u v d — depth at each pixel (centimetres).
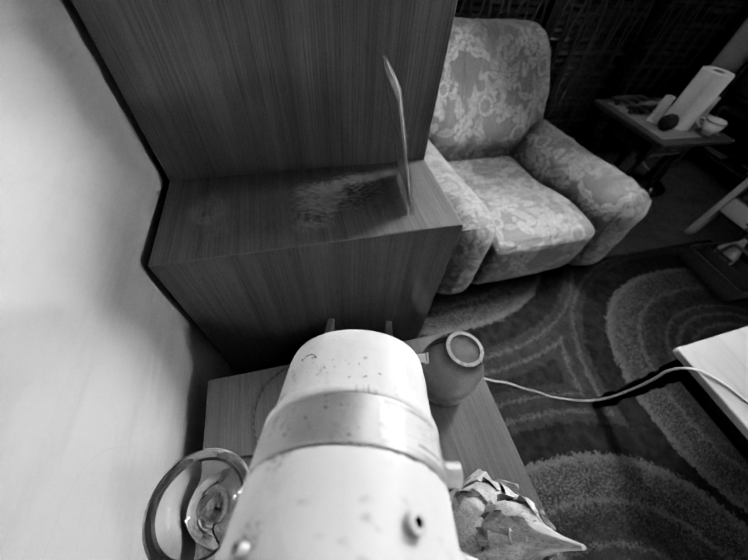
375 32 37.9
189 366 46.4
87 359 26.6
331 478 8.5
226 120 41.9
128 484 29.1
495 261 115.5
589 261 135.4
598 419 110.1
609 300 144.1
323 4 34.6
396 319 64.4
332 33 37.0
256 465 10.2
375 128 48.0
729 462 103.6
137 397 32.7
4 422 18.9
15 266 21.3
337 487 8.2
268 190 46.8
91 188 30.6
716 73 122.9
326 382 13.1
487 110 137.3
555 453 102.4
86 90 31.9
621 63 179.4
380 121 47.3
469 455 41.1
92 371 27.0
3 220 20.9
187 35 33.9
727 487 98.9
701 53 189.4
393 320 64.4
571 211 123.1
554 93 184.4
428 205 47.1
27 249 22.5
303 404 11.0
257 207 44.3
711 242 175.4
